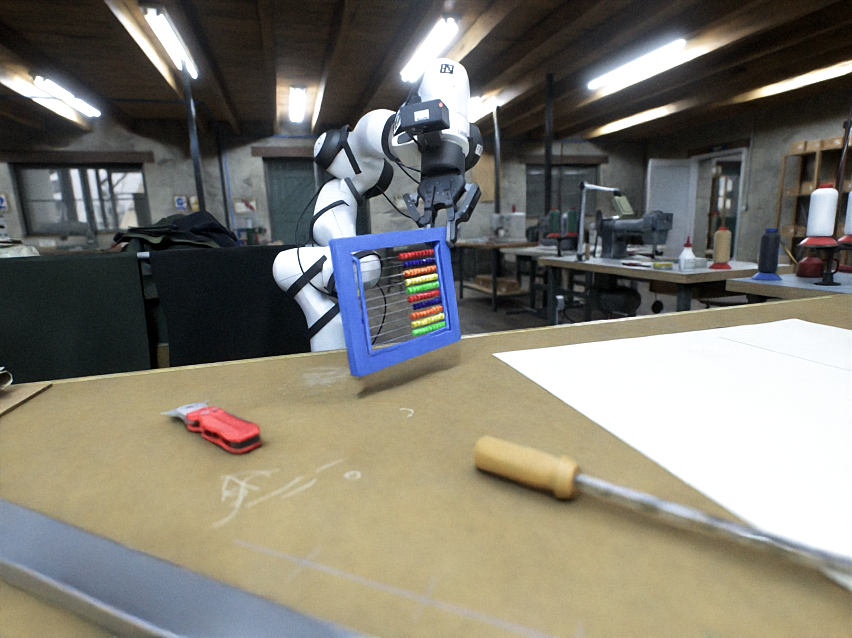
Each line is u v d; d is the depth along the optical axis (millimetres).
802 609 279
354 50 4778
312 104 6781
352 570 324
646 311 5243
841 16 4033
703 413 553
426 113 682
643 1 3839
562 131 9137
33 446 537
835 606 280
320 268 1054
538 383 681
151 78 5401
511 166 9164
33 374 1285
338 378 740
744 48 4881
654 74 5306
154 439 544
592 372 721
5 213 6946
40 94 5564
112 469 477
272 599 301
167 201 7537
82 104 6037
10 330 1239
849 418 529
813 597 287
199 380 756
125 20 3629
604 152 9717
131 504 414
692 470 433
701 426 522
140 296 1317
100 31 4118
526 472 404
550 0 3852
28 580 312
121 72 5161
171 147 7424
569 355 815
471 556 333
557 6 3963
